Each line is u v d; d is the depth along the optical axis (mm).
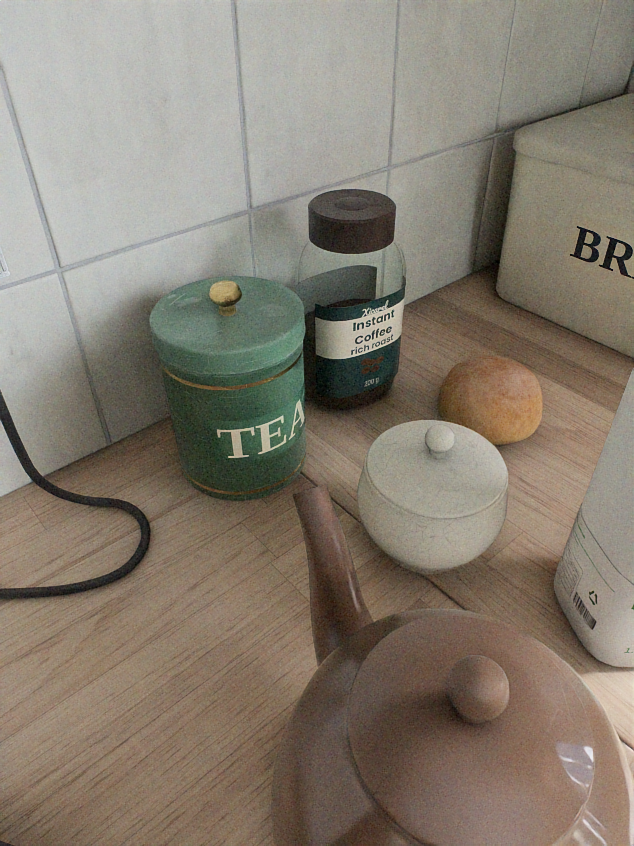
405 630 238
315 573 302
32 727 336
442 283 706
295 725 238
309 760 220
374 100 515
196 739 331
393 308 491
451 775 194
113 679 357
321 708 231
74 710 343
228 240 487
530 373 498
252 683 355
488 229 715
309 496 298
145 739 331
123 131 395
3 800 309
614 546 320
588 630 356
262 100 448
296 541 433
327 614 307
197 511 455
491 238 728
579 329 630
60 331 432
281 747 249
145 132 404
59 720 339
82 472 486
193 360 383
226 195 467
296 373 424
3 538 436
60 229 398
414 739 202
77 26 351
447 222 658
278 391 414
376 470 382
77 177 390
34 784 315
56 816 304
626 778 217
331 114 494
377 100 517
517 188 615
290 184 500
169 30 384
